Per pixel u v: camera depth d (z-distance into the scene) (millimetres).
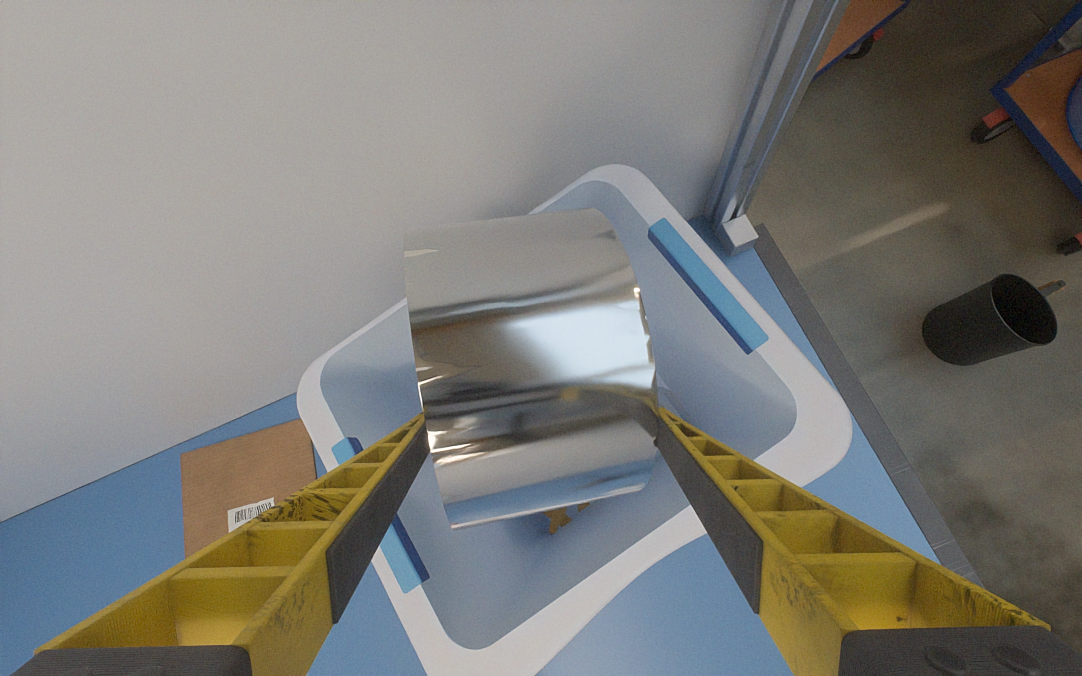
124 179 319
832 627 70
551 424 157
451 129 387
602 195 403
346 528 98
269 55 283
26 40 234
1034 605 1127
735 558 102
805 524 99
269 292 491
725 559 108
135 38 250
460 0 296
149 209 347
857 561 83
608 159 506
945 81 1470
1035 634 66
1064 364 1238
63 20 232
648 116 467
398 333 414
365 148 371
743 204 647
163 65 266
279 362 640
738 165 558
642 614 607
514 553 519
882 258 1370
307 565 85
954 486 1209
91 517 752
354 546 102
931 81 1476
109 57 253
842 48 1327
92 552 738
